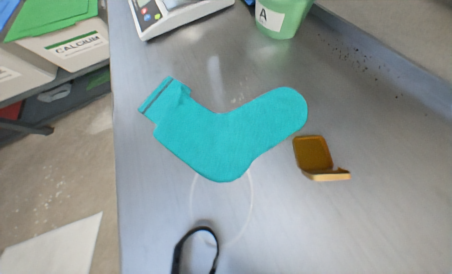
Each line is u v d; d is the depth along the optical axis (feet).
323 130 0.921
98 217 2.431
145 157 0.817
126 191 0.728
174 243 0.628
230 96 1.051
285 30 1.319
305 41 1.418
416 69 1.111
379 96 1.072
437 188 0.756
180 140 0.864
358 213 0.695
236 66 1.218
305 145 0.865
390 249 0.629
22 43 2.075
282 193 0.734
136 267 0.588
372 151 0.854
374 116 0.981
